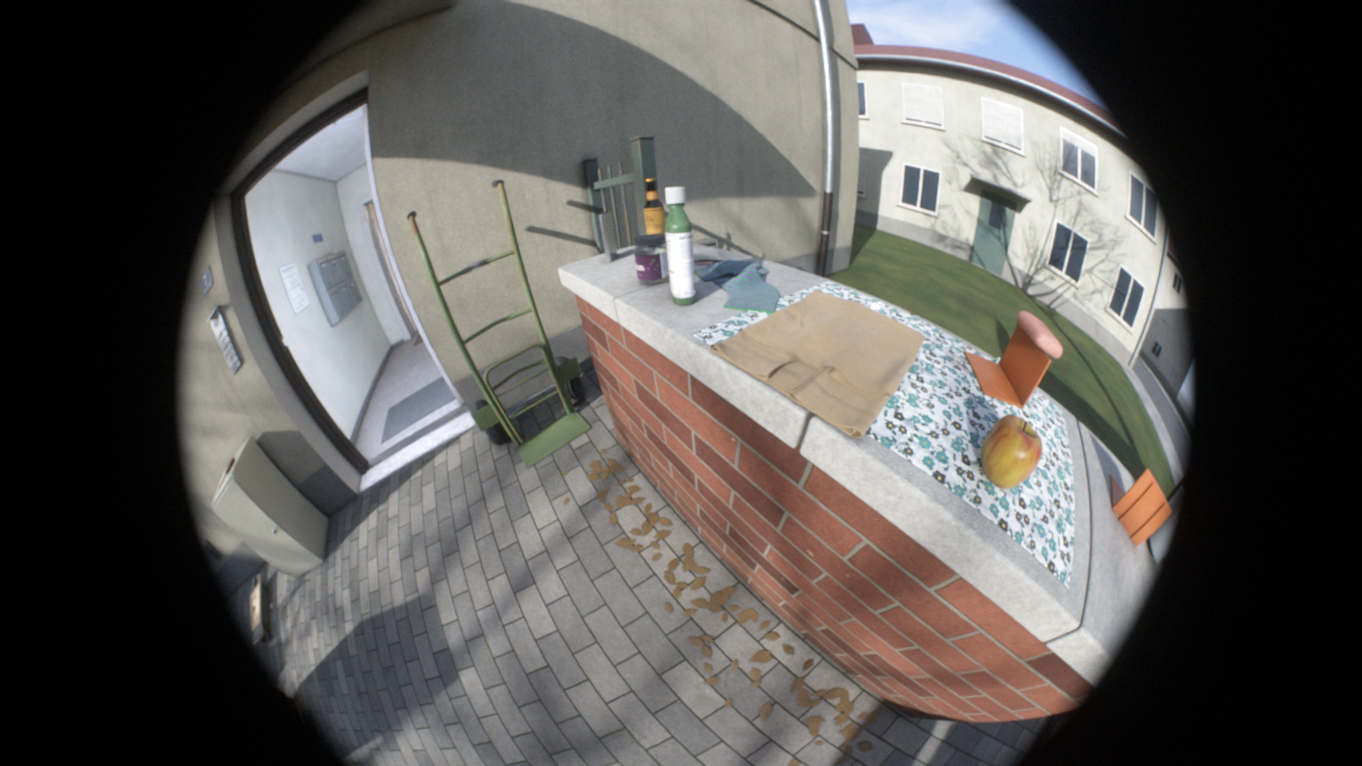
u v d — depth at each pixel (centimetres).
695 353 39.4
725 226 185.5
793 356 34.0
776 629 67.2
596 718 44.8
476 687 44.3
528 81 68.0
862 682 45.4
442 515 98.8
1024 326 21.9
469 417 151.4
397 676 33.0
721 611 74.0
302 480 62.6
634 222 146.7
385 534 84.2
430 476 115.8
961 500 17.3
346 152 73.5
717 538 81.6
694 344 39.1
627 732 41.8
